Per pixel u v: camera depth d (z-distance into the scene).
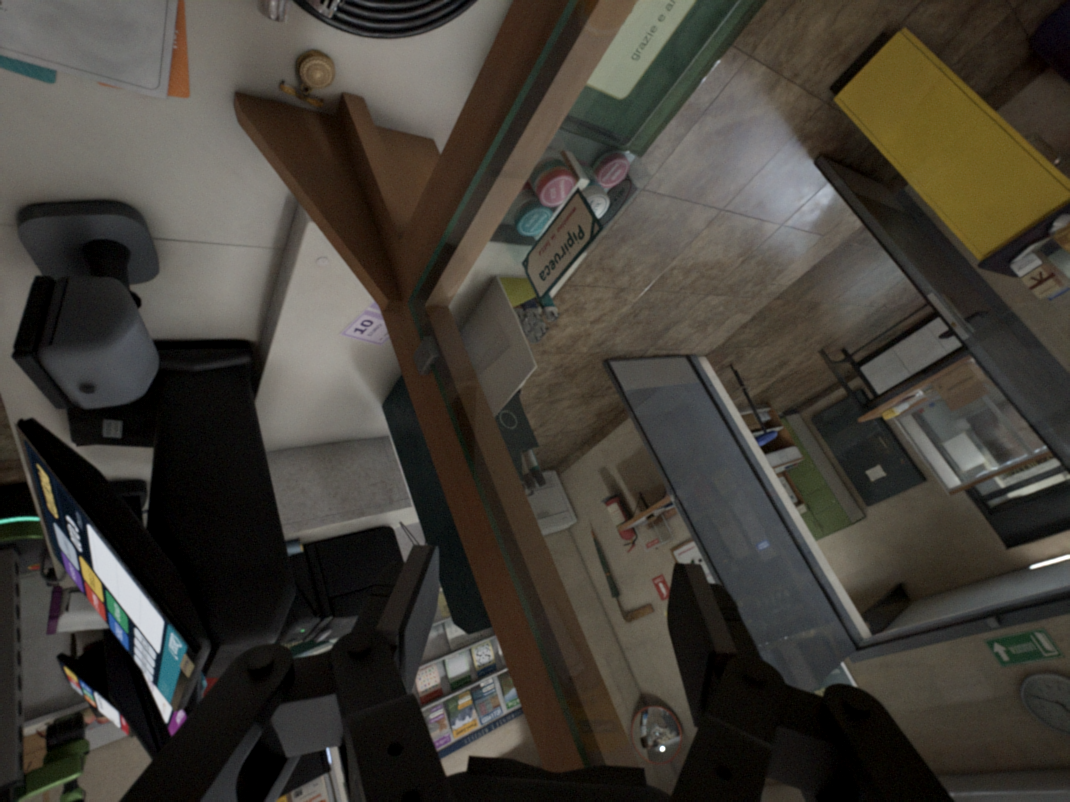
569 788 0.090
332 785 3.544
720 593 0.148
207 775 0.087
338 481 0.869
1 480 2.321
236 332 0.637
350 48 0.420
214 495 0.546
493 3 0.435
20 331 0.375
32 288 0.392
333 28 0.403
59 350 0.375
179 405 0.575
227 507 0.547
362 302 0.629
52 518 0.532
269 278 0.587
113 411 0.628
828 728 0.107
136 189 0.446
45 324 0.383
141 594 0.436
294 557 0.827
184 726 0.095
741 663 0.118
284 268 0.566
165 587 0.427
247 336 0.651
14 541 2.285
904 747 0.100
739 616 0.140
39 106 0.372
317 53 0.409
